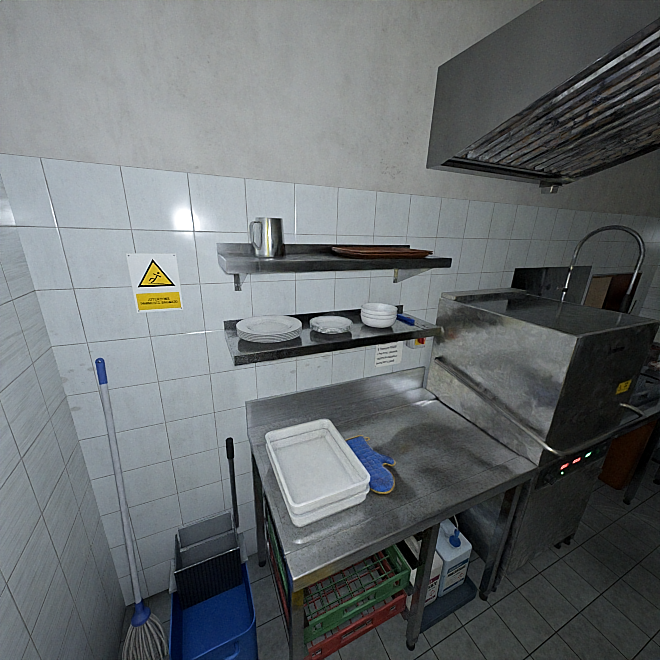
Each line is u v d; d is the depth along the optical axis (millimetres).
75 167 946
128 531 1217
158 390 1256
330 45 1136
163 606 1512
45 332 1028
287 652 1363
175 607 1260
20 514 793
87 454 1217
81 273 1032
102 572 1270
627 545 1890
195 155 1064
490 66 1118
